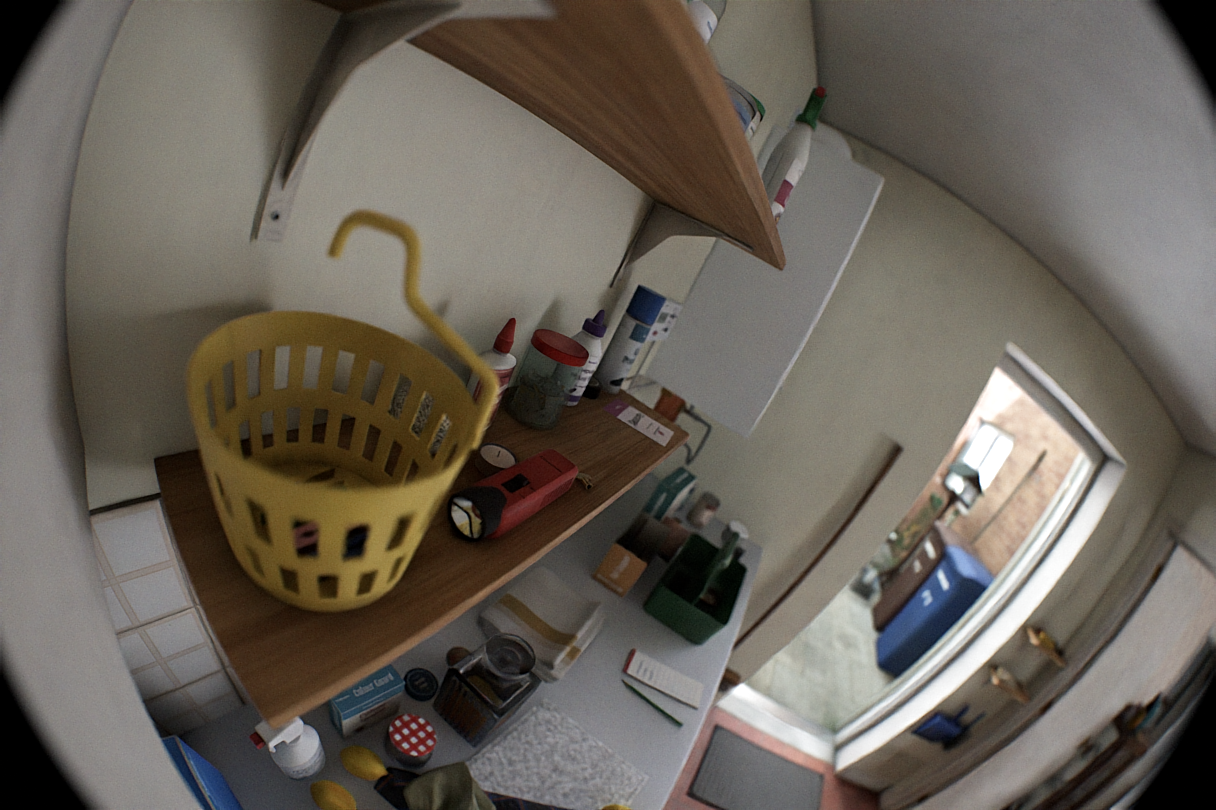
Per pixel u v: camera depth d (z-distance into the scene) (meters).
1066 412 1.003
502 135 0.323
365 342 0.269
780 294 0.913
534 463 0.387
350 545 0.225
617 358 0.707
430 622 0.223
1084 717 0.544
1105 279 0.595
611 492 0.460
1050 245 0.761
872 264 1.209
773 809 1.128
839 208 0.823
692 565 1.192
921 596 2.369
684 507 1.517
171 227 0.137
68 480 0.069
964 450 4.067
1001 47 0.345
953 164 0.865
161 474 0.172
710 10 0.276
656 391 1.283
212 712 0.265
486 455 0.390
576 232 0.504
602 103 0.222
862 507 1.283
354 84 0.190
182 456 0.196
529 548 0.328
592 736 0.591
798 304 0.898
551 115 0.310
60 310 0.073
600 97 0.211
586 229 0.518
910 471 1.216
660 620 0.939
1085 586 0.800
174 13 0.060
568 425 0.556
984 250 1.005
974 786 0.819
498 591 0.830
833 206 0.828
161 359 0.164
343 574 0.171
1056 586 0.890
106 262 0.103
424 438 0.274
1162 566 0.447
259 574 0.162
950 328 1.107
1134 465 0.689
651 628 0.917
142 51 0.058
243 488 0.125
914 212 1.110
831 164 0.812
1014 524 2.316
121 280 0.117
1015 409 3.119
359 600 0.196
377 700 0.399
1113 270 0.531
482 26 0.147
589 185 0.468
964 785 0.850
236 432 0.202
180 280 0.158
